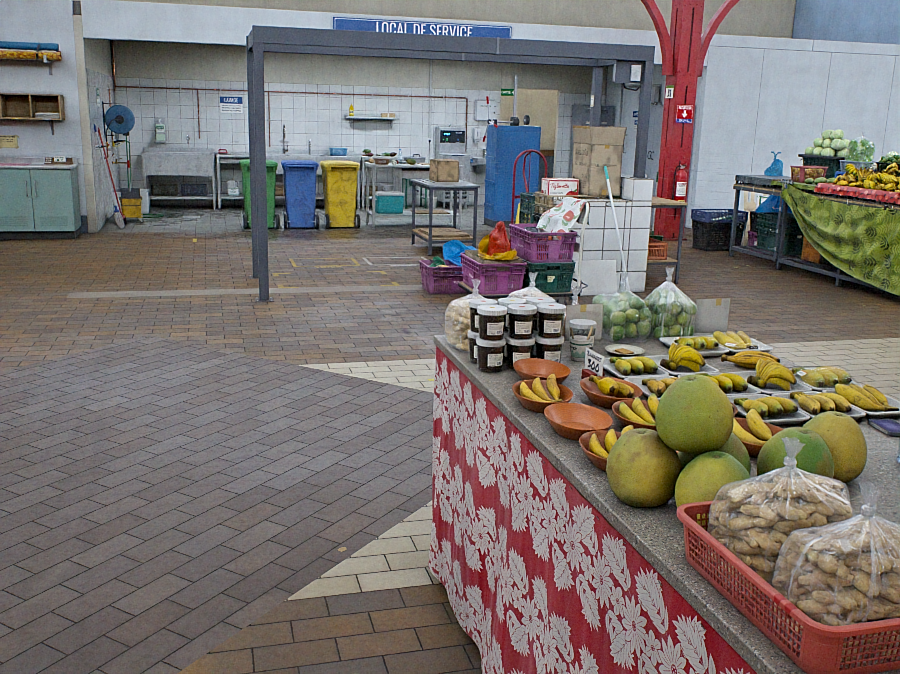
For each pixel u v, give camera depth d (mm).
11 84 10597
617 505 1695
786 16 18054
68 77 10736
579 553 1841
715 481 1548
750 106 13170
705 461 1577
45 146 10853
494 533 2442
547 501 2020
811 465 1678
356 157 14576
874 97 13676
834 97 13497
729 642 1296
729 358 2680
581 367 2629
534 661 2130
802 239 10122
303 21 11274
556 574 1961
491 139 12819
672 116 11676
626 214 8115
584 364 2662
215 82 14341
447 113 15434
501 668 2292
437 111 15381
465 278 7484
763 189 9991
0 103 10351
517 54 7560
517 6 16600
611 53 7772
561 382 2418
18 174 10299
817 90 13393
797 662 1202
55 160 10755
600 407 2268
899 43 15397
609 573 1701
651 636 1543
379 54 8302
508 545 2269
